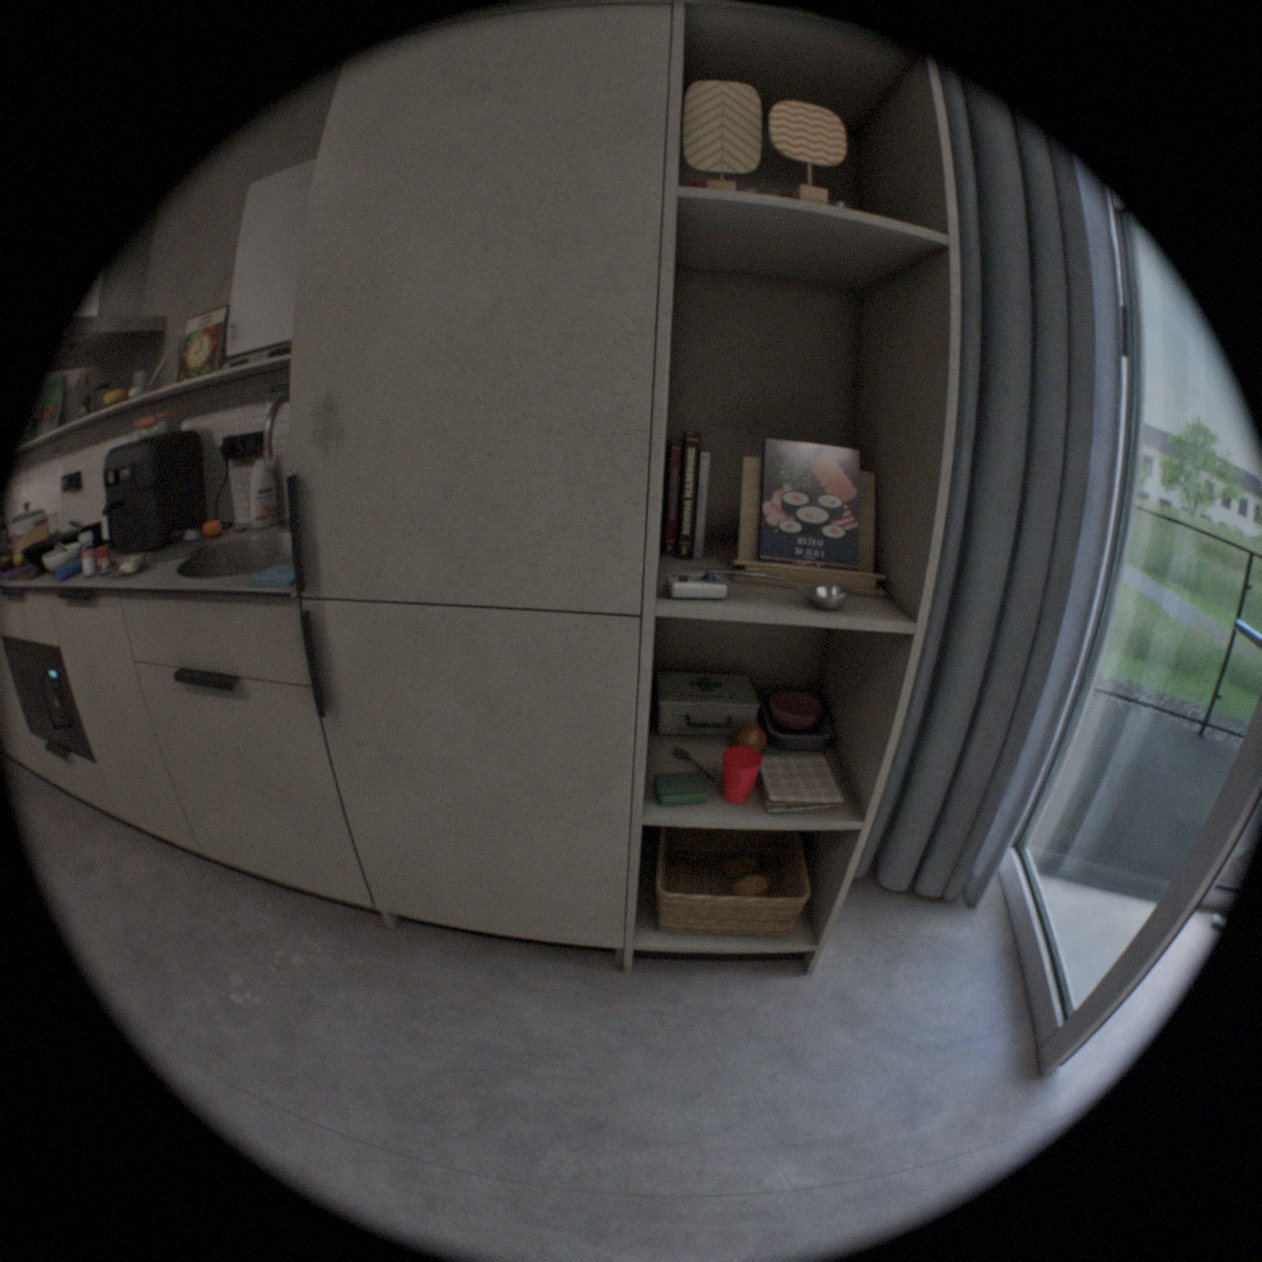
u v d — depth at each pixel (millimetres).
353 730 1005
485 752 1002
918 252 718
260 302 1202
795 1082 922
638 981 1202
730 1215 625
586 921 1155
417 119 590
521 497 835
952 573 1183
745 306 1122
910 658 896
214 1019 843
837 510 1030
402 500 842
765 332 1142
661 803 1065
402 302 724
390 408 788
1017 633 1120
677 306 1132
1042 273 828
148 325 1129
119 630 967
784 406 1203
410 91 562
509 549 865
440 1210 585
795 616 882
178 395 1312
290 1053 841
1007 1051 883
